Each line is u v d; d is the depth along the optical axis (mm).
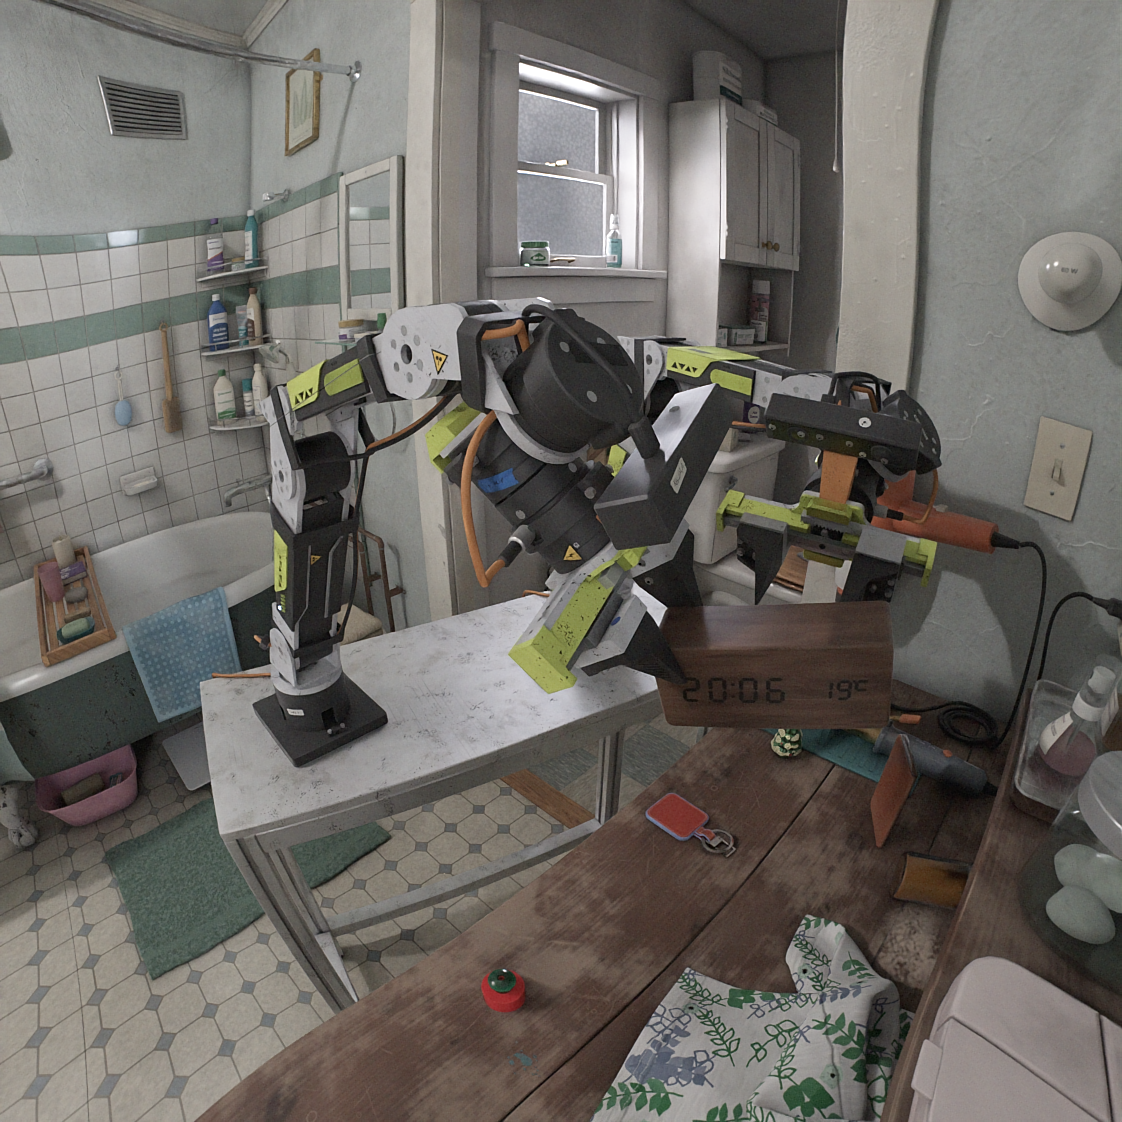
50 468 1596
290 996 1053
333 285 1536
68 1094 840
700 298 1784
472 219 1238
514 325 288
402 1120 313
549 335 288
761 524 489
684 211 1705
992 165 510
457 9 976
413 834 1555
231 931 1170
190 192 1649
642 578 416
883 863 519
